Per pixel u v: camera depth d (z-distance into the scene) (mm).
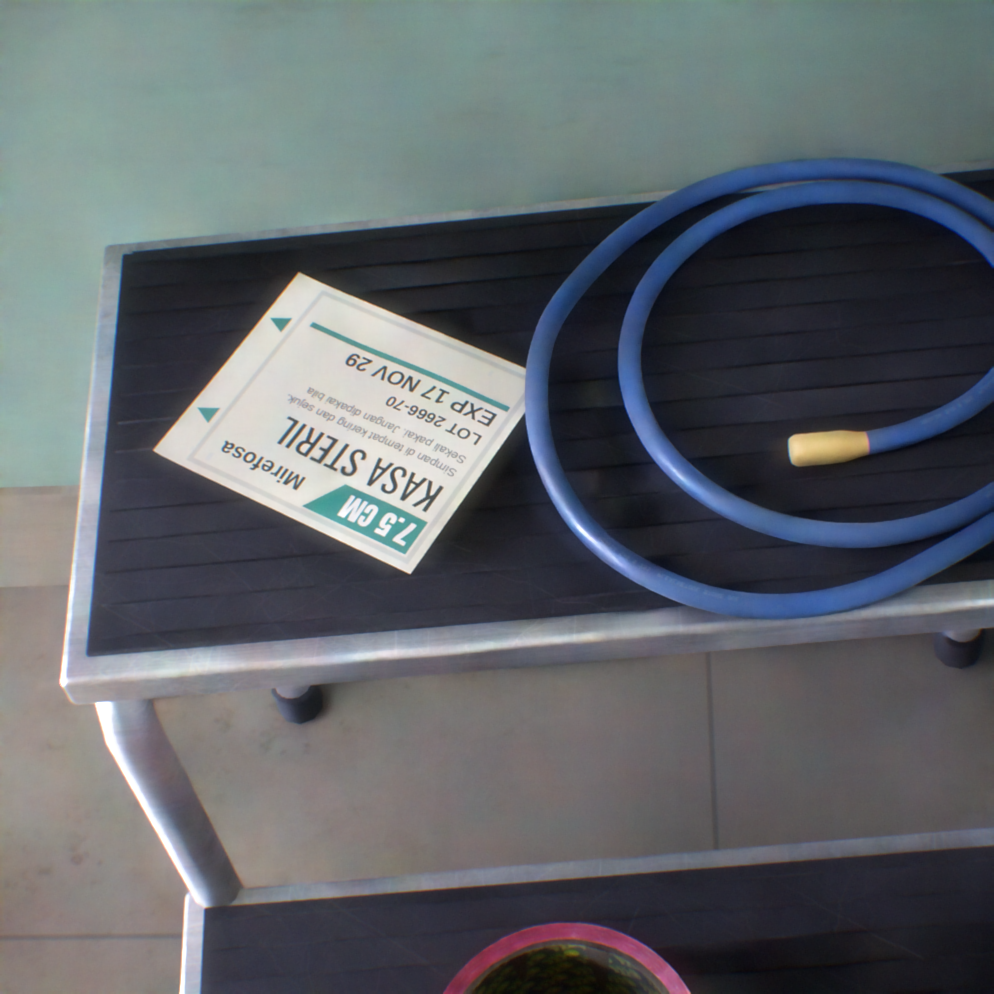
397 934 826
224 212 913
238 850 1077
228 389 737
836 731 1085
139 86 847
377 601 687
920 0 795
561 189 894
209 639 686
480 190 896
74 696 693
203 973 826
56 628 1173
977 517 678
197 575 703
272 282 781
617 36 816
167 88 847
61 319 983
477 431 715
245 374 741
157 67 837
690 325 748
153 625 690
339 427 722
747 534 689
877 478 699
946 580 673
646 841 1057
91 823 1095
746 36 814
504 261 776
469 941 823
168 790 751
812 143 865
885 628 678
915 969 798
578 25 811
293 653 683
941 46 816
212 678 686
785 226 772
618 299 759
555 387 737
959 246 759
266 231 802
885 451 700
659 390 730
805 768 1073
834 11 801
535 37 817
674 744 1089
